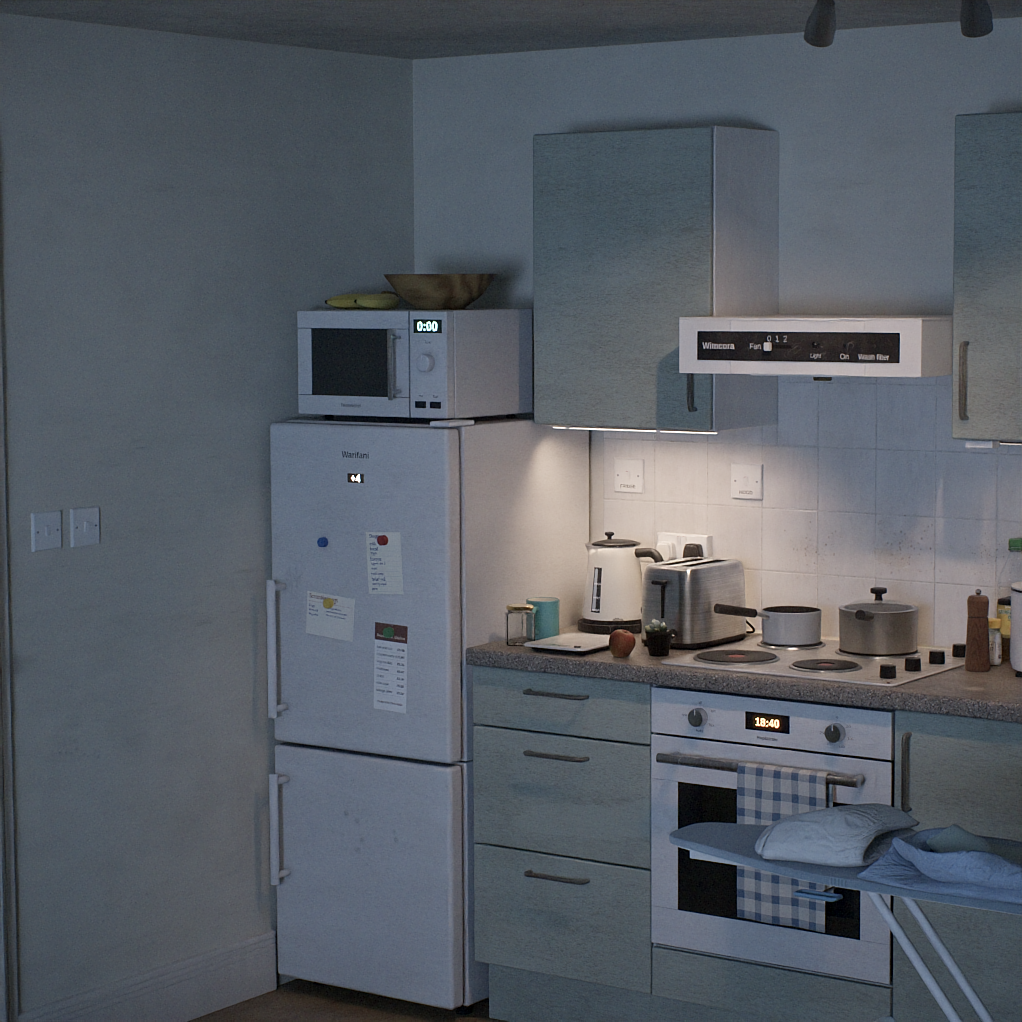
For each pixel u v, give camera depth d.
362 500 5.911
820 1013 5.351
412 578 5.842
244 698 6.080
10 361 5.394
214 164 5.900
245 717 6.087
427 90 6.487
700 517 6.098
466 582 5.838
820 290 5.865
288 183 6.123
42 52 5.428
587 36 5.912
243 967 6.098
